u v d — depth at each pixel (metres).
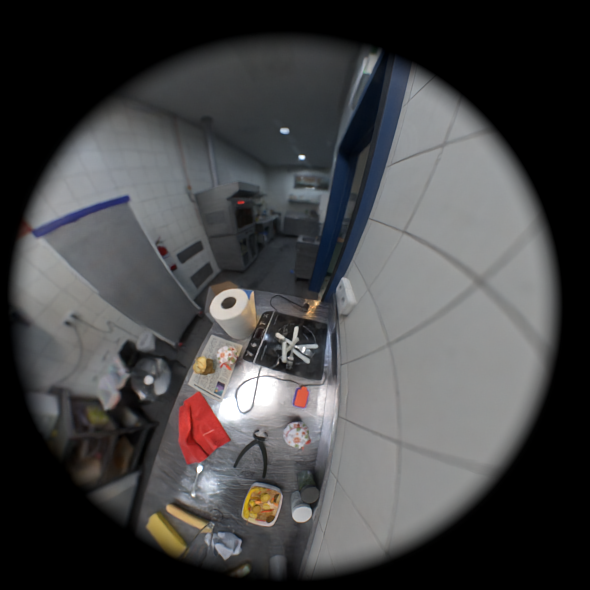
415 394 0.084
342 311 0.424
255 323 0.578
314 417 0.317
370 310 0.281
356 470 0.082
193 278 1.675
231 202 1.165
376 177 0.175
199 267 1.756
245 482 0.127
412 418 0.068
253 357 0.427
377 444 0.091
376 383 0.179
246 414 0.316
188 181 0.807
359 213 0.294
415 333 0.122
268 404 0.351
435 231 0.077
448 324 0.067
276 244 3.570
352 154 0.429
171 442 0.161
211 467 0.144
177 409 0.265
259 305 0.682
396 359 0.150
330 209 0.946
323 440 0.232
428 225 0.087
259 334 0.504
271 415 0.322
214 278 2.228
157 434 0.411
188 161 0.612
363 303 0.326
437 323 0.084
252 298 0.515
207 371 0.364
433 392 0.059
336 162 0.538
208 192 1.015
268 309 0.665
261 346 0.457
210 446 0.200
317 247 1.515
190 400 0.305
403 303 0.162
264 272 2.378
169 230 0.947
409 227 0.131
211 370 0.388
